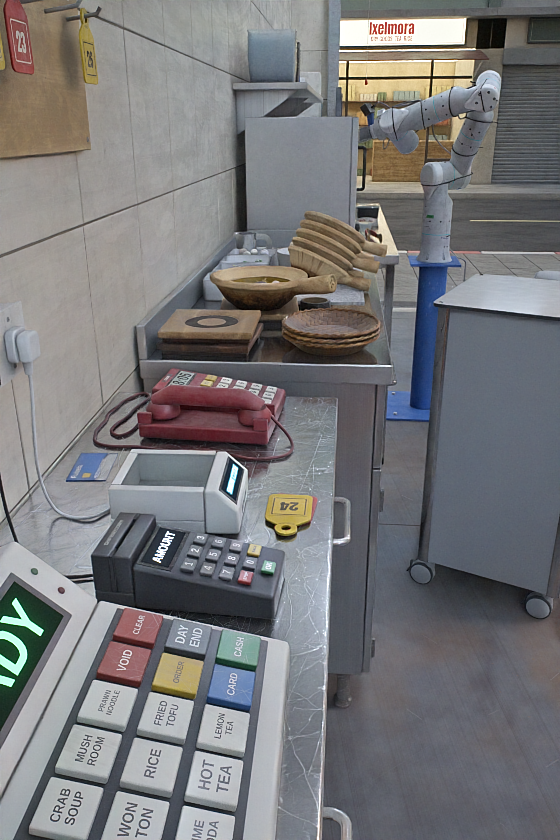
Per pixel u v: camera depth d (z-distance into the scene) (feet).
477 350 6.037
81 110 3.426
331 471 3.224
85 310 3.673
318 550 2.626
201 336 4.535
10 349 2.552
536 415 5.978
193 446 3.482
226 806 1.480
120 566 2.242
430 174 10.059
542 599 6.531
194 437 3.507
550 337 5.709
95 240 3.789
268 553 2.417
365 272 7.218
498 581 7.176
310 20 15.566
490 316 5.887
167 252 5.341
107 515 2.869
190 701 1.703
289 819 1.610
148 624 1.914
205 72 6.542
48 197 3.171
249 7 9.236
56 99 3.130
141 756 1.536
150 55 4.724
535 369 5.853
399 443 10.290
